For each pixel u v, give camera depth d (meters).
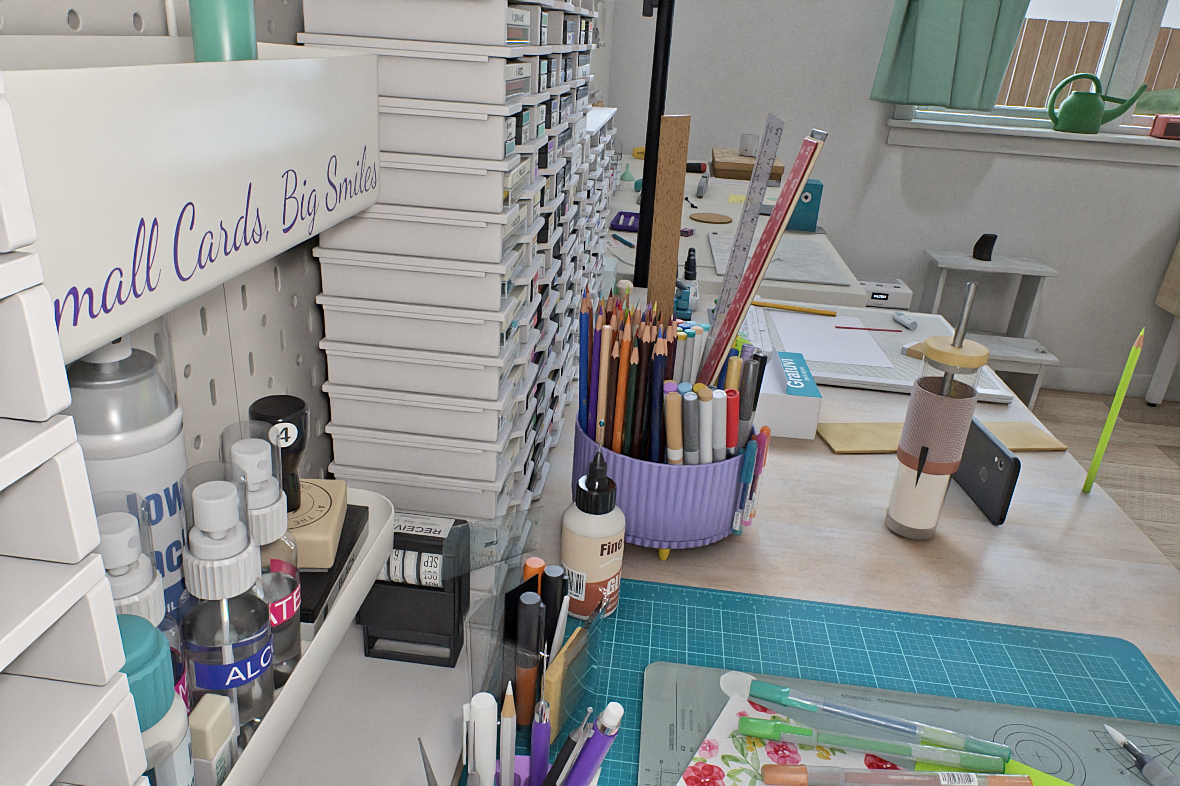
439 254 0.476
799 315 1.285
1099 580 0.685
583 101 0.793
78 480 0.147
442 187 0.460
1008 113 2.911
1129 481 2.504
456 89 0.439
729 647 0.576
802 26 2.789
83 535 0.150
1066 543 0.735
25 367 0.135
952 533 0.738
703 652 0.570
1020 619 0.630
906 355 1.146
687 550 0.688
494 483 0.531
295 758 0.467
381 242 0.477
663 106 1.300
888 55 2.641
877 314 1.317
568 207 0.774
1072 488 0.831
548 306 0.691
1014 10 2.575
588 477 0.566
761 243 0.648
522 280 0.556
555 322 0.743
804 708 0.510
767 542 0.706
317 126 0.307
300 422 0.390
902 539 0.724
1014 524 0.759
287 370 0.526
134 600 0.273
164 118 0.215
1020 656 0.586
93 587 0.155
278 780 0.453
